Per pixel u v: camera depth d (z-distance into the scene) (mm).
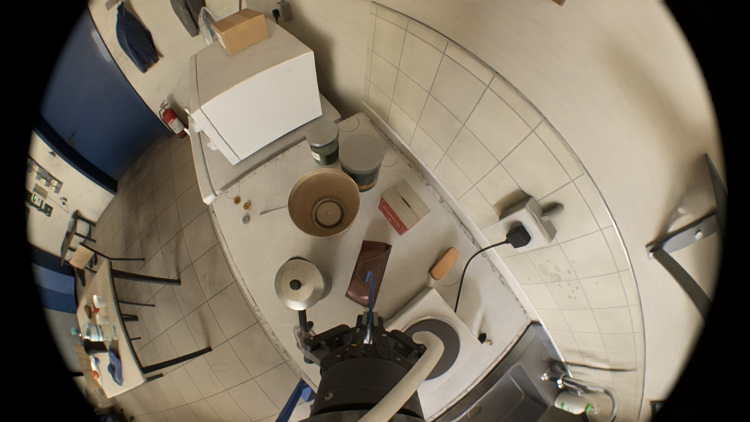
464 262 521
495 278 510
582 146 189
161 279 889
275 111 529
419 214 461
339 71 640
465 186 460
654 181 94
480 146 357
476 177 413
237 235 486
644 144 96
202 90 368
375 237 526
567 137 205
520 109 244
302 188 475
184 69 1159
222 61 418
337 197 534
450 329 385
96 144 732
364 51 468
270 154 618
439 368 350
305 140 611
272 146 628
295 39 462
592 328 245
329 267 487
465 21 224
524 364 408
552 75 175
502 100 262
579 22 95
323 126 504
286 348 397
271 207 526
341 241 513
